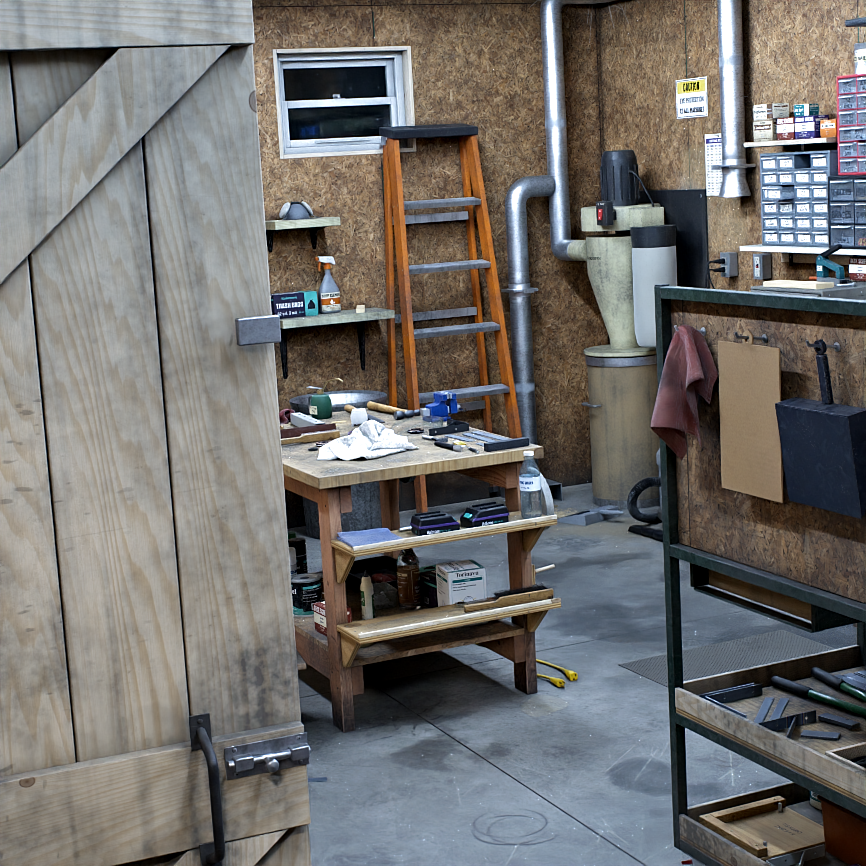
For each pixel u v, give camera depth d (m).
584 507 8.022
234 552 1.848
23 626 1.765
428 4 7.908
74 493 1.769
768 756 3.348
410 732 4.976
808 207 6.717
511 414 8.000
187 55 1.739
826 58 6.757
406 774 4.634
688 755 4.655
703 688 3.695
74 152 1.706
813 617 3.220
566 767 4.618
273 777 1.879
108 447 1.777
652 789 4.422
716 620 5.971
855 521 3.047
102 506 1.783
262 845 1.885
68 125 1.700
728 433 3.309
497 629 5.231
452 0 7.958
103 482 1.780
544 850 4.072
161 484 1.805
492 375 8.295
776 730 3.467
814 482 3.073
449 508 8.180
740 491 3.294
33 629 1.770
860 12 6.538
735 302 3.264
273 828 1.887
